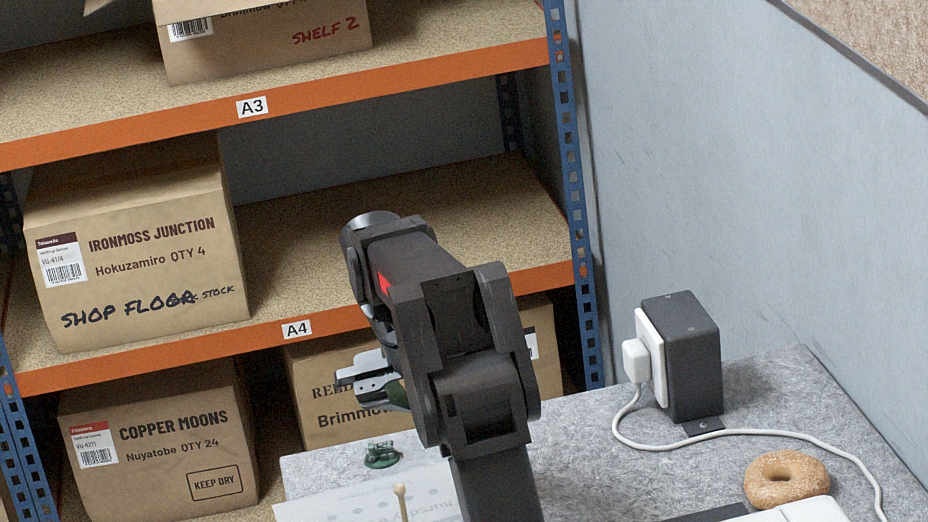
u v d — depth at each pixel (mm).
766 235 1888
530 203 3055
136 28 3012
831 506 1358
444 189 3172
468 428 1085
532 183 3141
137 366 2729
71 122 2555
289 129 3206
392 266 1188
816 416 1644
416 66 2598
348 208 3148
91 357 2709
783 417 1651
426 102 3241
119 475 2910
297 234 3067
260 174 3235
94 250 2653
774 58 1726
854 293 1629
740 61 1847
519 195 3096
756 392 1703
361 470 1668
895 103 1421
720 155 2008
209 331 2742
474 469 1082
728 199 2014
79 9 3013
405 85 2609
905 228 1459
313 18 2645
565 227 2936
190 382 2893
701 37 1981
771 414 1660
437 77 2614
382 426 2908
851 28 1457
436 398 1088
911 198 1430
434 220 3041
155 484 2929
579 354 3297
